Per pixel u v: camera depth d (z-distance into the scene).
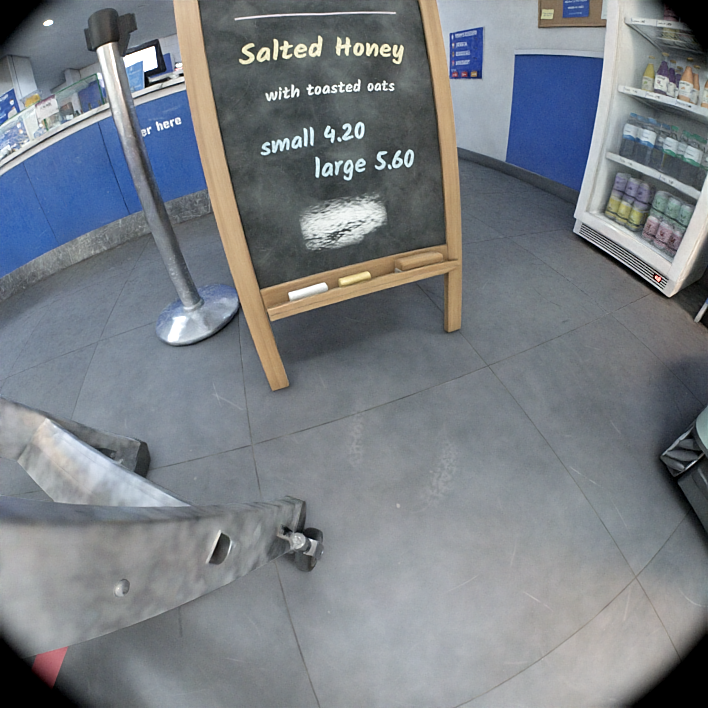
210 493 0.541
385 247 0.658
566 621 0.306
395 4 0.396
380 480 0.553
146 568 0.149
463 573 0.408
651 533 0.365
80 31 1.768
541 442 0.568
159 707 0.220
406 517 0.495
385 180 0.587
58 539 0.092
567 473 0.506
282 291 0.620
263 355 0.670
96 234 1.582
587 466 0.507
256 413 0.684
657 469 0.455
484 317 0.872
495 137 2.145
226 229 0.524
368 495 0.533
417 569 0.424
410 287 1.004
